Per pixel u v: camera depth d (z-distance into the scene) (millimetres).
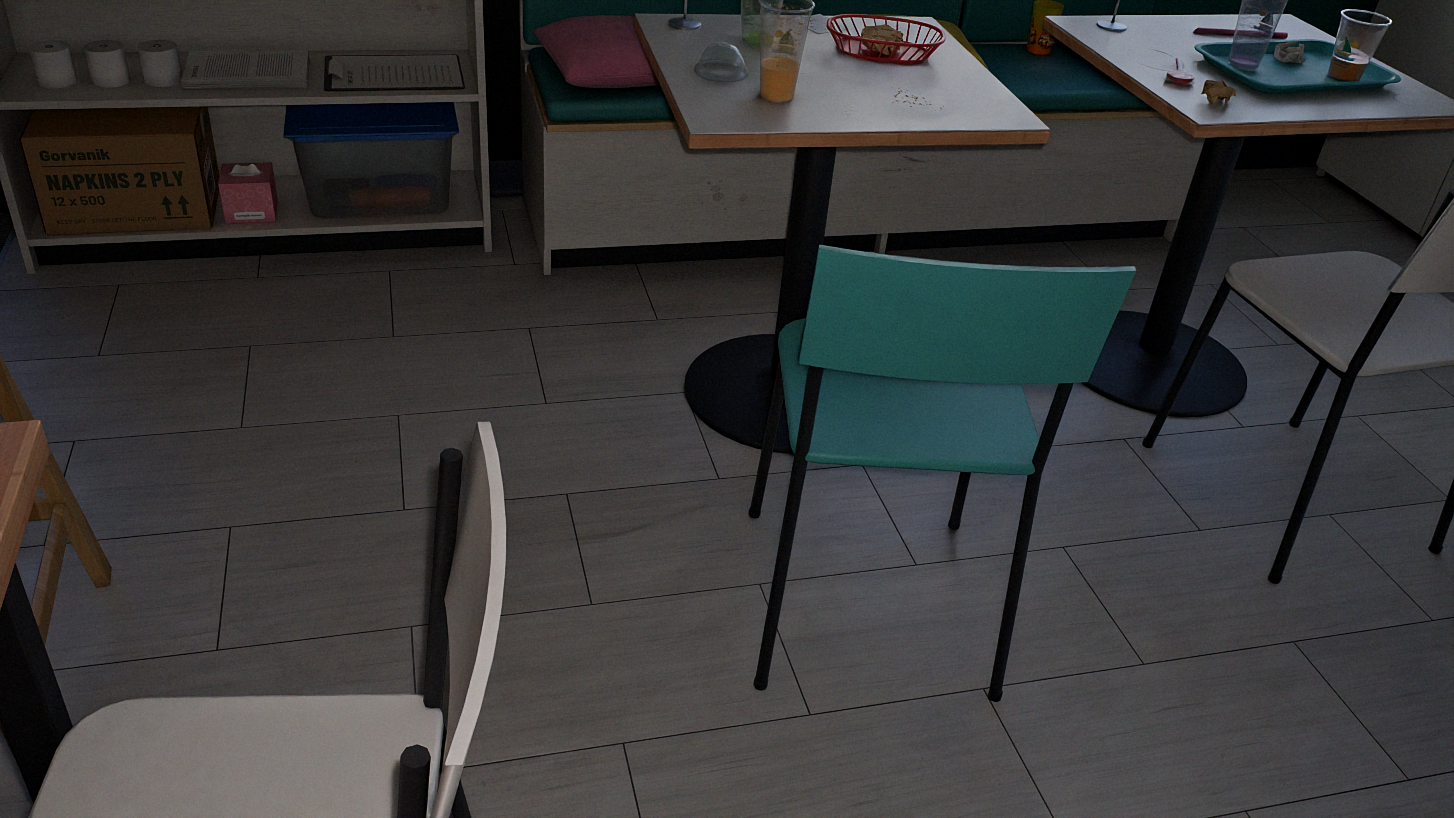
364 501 2288
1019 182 3206
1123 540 2375
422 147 3219
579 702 1938
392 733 1301
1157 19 2693
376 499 2295
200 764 1250
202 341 2675
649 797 1802
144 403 2477
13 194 2729
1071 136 3163
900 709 1980
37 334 2645
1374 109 2326
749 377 2682
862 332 1593
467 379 2639
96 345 2630
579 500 2340
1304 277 2353
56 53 2659
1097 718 1998
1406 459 2682
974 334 1581
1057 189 3250
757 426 2554
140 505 2229
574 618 2086
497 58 3155
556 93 2783
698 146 1981
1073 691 2042
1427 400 2889
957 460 1781
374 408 2527
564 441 2488
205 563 2122
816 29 2441
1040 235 3388
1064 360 1633
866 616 2147
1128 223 3441
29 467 1186
